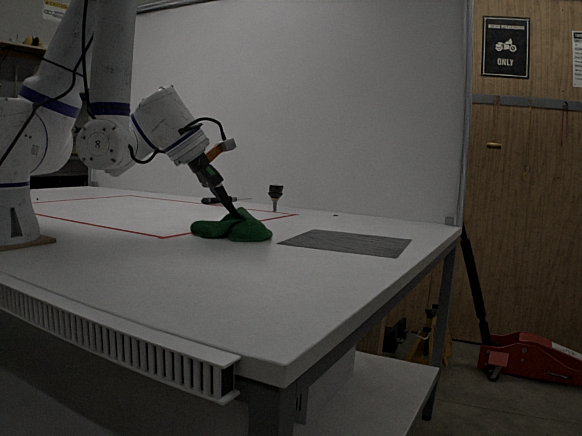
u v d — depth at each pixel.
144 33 2.162
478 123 2.350
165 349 0.464
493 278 2.386
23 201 0.845
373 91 1.694
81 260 0.779
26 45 3.358
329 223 1.464
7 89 3.455
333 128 1.778
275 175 1.907
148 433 1.108
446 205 1.618
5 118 0.780
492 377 1.987
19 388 1.217
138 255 0.855
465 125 1.539
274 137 1.893
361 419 1.263
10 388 1.207
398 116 1.663
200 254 0.903
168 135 1.010
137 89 2.207
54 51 0.947
